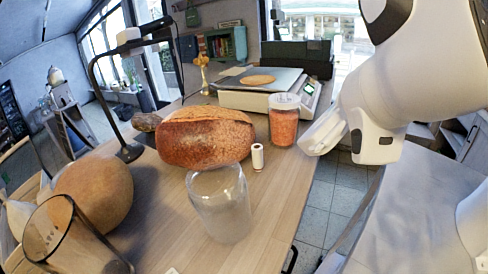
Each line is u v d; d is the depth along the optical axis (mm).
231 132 315
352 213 1114
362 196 1222
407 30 89
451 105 72
